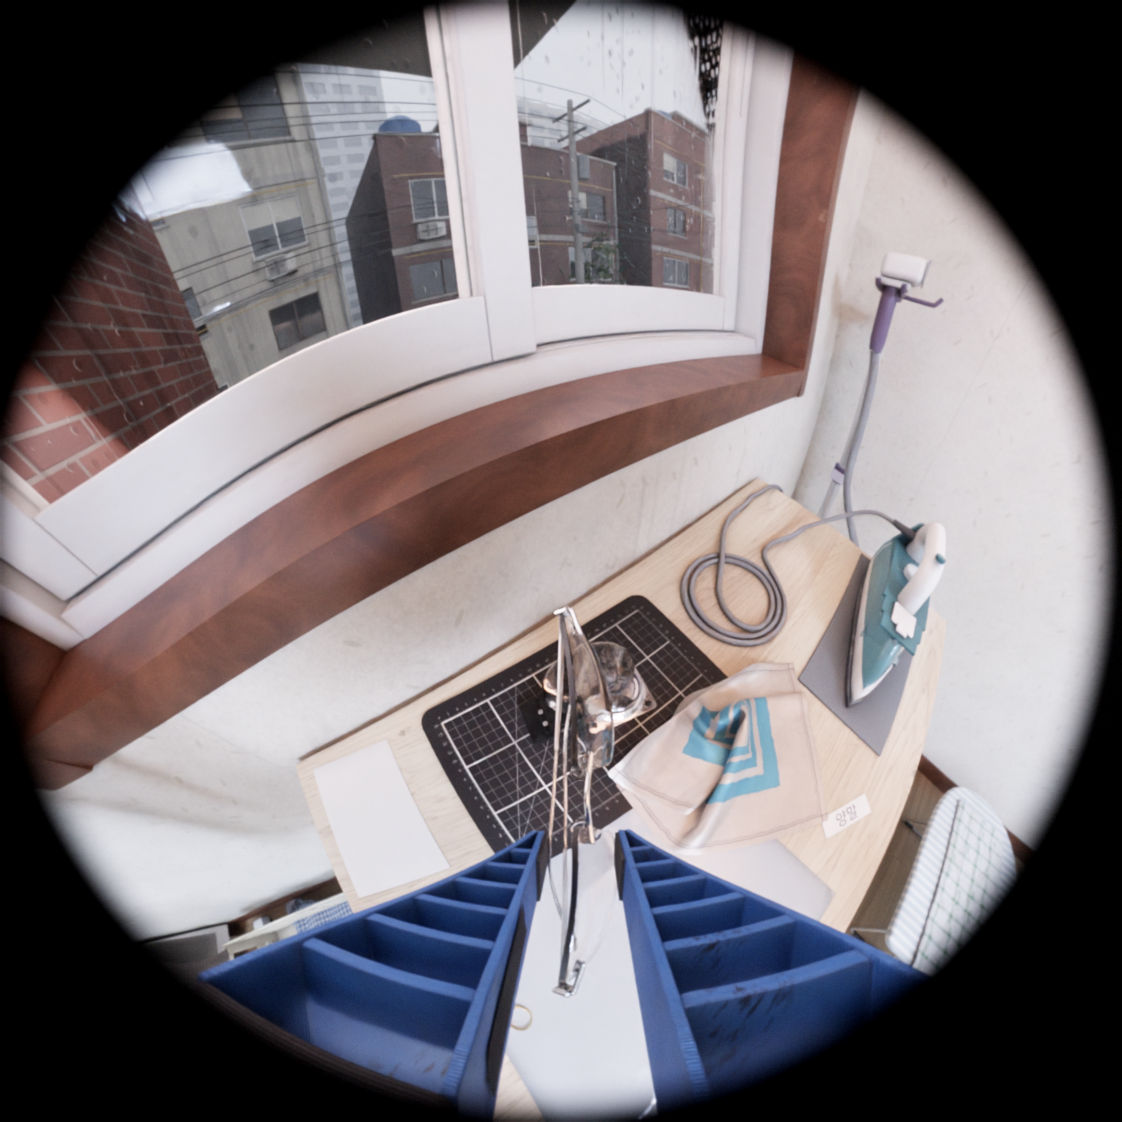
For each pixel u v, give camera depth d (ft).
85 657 0.364
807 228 0.951
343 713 0.910
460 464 0.746
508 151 0.500
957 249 0.705
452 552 0.857
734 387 1.158
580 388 1.053
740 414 1.319
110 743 0.344
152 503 0.491
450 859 0.672
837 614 1.111
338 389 0.740
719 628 1.135
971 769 1.511
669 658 1.091
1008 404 0.855
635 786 0.803
